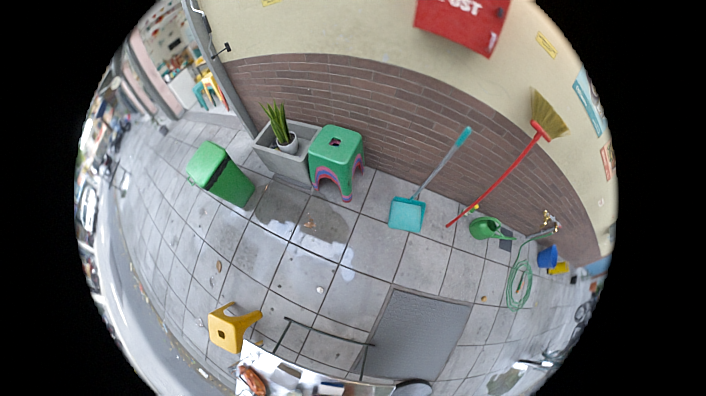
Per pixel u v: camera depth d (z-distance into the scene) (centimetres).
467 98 54.1
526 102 34.8
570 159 29.5
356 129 106.4
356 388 41.2
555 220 64.6
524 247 108.5
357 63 62.7
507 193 87.3
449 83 52.8
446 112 66.8
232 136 160.7
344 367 84.0
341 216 126.6
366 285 108.5
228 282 106.9
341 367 84.0
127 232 113.4
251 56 69.1
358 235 121.4
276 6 37.4
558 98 18.1
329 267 113.5
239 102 112.9
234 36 53.5
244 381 37.8
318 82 80.3
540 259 94.7
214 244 117.8
